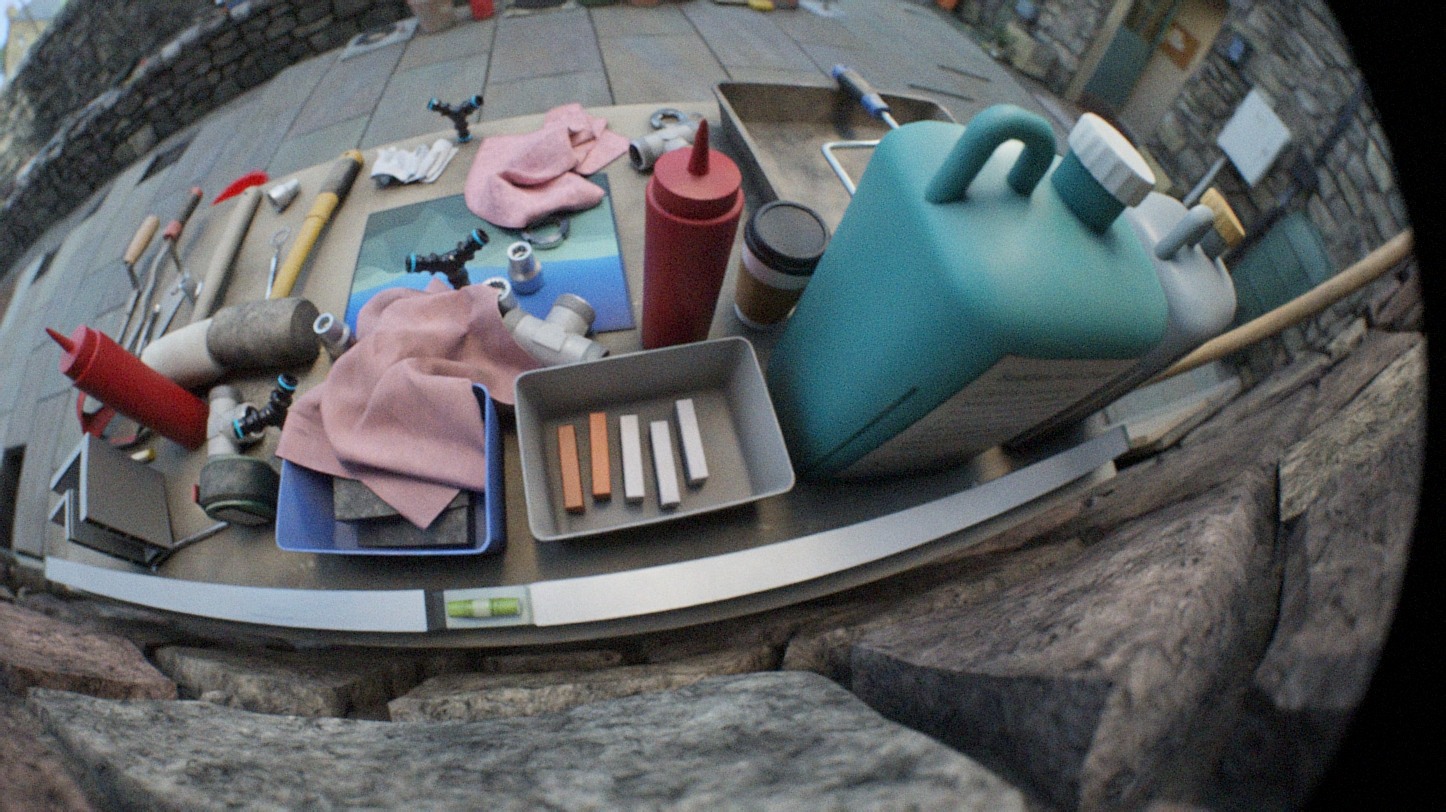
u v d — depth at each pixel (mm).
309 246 416
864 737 114
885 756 93
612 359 300
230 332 328
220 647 327
